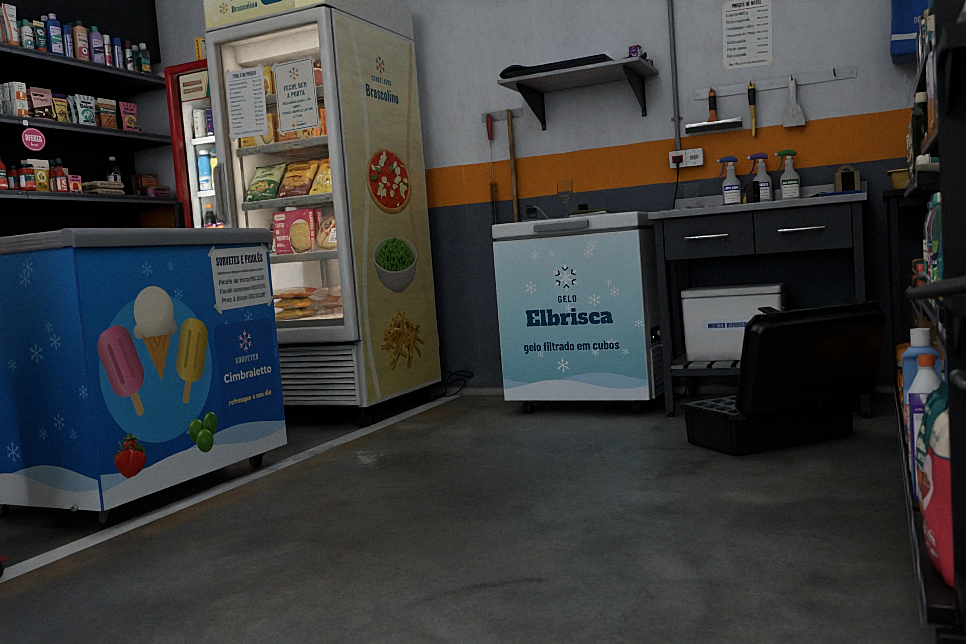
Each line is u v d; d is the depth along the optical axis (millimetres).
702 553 1991
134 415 2607
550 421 3691
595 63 3768
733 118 3842
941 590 1337
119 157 5275
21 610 1961
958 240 1188
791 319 2738
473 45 4369
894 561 1856
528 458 3051
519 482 2738
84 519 2694
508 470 2902
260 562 2164
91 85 5004
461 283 4531
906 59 3481
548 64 3859
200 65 4292
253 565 2146
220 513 2643
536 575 1934
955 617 1241
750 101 3801
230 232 3013
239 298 3056
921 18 2639
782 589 1754
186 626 1798
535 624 1678
